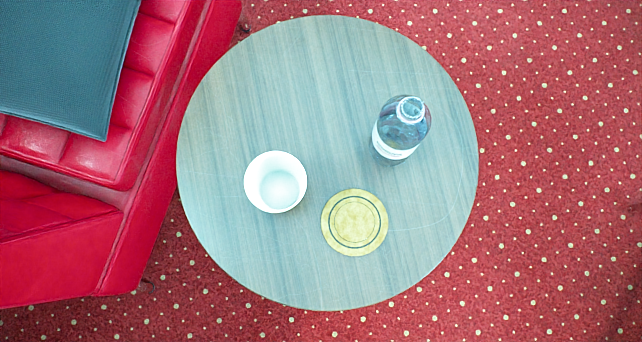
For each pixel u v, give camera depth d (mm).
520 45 1423
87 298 1300
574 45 1426
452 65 1411
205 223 815
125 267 1065
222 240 812
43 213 793
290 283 803
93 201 952
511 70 1411
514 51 1420
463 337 1299
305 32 868
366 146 839
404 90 854
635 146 1384
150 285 1281
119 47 884
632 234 1347
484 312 1310
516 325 1306
